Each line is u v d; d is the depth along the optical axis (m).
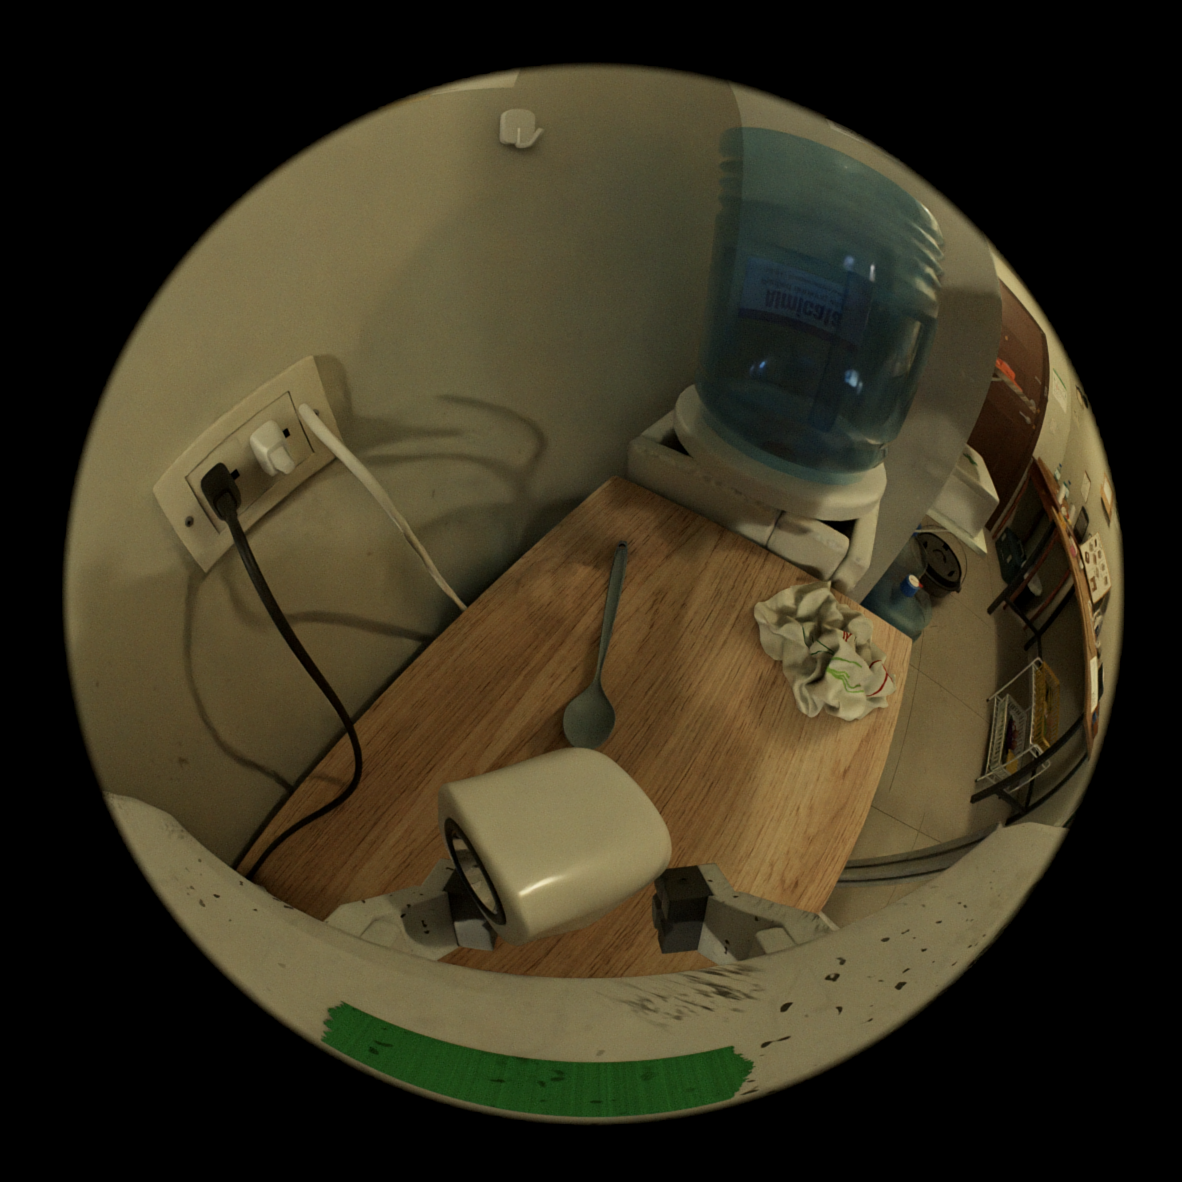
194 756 0.166
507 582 0.380
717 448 0.408
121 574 0.085
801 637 0.321
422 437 0.263
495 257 0.210
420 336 0.210
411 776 0.269
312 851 0.218
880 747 0.277
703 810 0.260
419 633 0.373
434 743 0.287
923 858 0.309
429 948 0.053
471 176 0.139
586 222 0.242
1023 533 1.531
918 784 0.960
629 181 0.230
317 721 0.293
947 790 0.918
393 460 0.252
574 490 0.490
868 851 0.856
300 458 0.182
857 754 0.276
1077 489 0.646
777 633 0.329
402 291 0.176
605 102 0.106
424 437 0.264
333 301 0.144
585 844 0.057
